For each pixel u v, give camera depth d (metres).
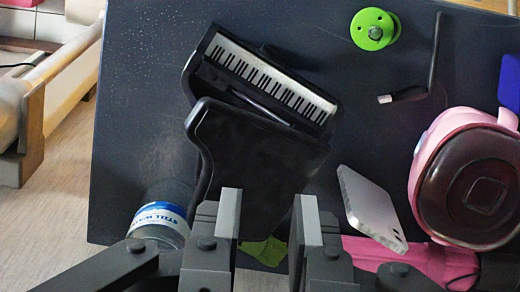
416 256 0.698
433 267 0.693
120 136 0.706
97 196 0.730
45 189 0.896
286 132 0.552
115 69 0.682
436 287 0.168
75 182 0.932
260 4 0.657
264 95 0.592
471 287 0.722
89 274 0.160
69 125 1.132
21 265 0.713
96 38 1.294
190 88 0.583
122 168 0.718
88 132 1.116
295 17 0.660
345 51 0.670
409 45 0.665
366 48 0.656
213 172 0.541
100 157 0.715
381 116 0.691
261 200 0.583
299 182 0.590
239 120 0.522
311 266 0.174
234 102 0.601
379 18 0.657
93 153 0.714
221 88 0.583
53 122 1.026
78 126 1.134
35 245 0.758
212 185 0.548
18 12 1.564
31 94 0.822
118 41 0.672
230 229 0.192
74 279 0.157
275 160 0.563
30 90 0.916
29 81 0.939
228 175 0.549
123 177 0.722
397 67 0.673
